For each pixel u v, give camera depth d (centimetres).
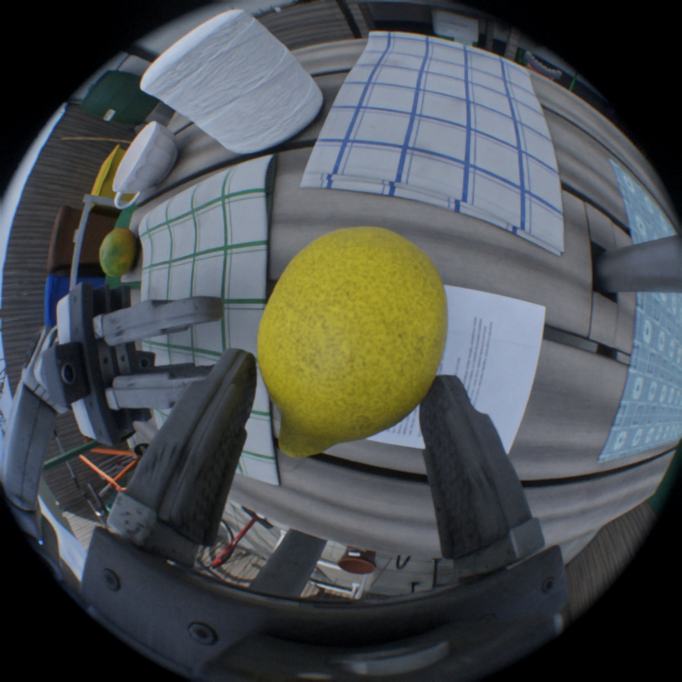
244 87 7.7
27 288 48.0
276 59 6.3
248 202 16.8
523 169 10.4
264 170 15.8
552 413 13.3
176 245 21.1
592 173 6.9
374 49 9.8
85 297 7.1
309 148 15.9
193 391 6.2
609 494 9.2
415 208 14.7
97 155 67.3
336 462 20.4
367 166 14.3
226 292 19.6
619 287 7.5
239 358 8.1
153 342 24.2
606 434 10.6
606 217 7.8
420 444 17.1
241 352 8.5
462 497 5.4
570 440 12.6
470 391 15.5
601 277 9.5
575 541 58.0
